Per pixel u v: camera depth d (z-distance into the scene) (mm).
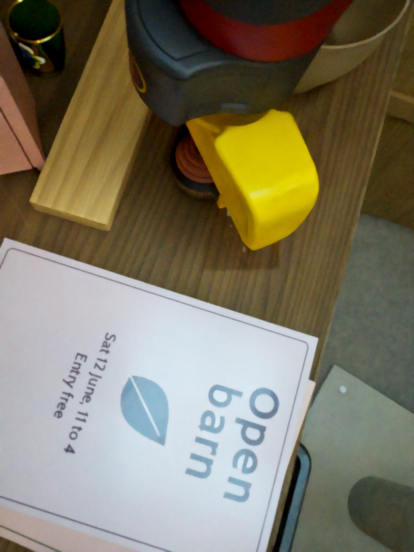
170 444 394
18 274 420
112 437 393
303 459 479
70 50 484
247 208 305
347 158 477
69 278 422
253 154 303
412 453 1275
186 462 392
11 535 372
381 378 1331
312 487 1236
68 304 417
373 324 1367
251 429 402
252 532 383
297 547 1198
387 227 1445
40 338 408
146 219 446
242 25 206
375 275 1404
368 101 495
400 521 962
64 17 493
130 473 387
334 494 1235
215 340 418
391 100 975
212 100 260
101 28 470
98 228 437
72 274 424
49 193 424
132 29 229
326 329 432
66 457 386
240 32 211
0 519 374
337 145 479
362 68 504
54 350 406
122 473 386
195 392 406
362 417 1289
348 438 1272
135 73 256
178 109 254
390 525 996
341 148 479
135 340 413
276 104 279
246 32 210
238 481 391
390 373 1336
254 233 322
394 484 1119
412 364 1347
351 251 1417
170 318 420
